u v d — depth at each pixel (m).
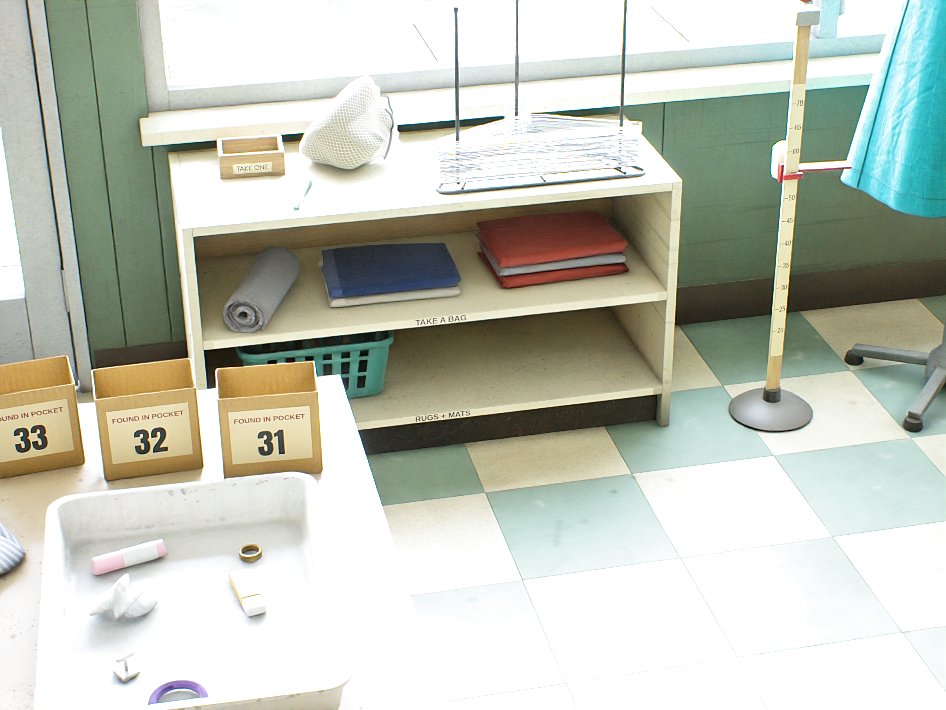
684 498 3.358
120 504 1.607
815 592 3.078
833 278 4.057
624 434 3.578
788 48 3.793
